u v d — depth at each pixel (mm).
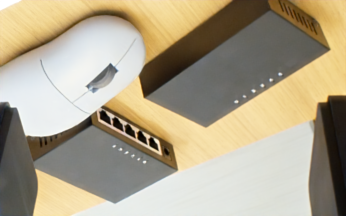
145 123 530
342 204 126
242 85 460
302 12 441
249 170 1171
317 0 439
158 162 528
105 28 417
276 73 453
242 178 1172
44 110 440
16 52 451
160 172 540
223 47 427
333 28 462
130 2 424
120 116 515
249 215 1135
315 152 151
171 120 530
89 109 445
